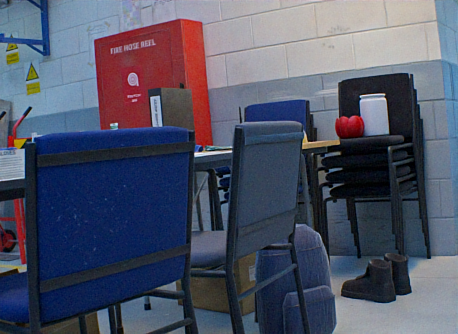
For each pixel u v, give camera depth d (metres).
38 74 5.102
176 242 1.406
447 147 3.384
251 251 1.702
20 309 1.220
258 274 2.188
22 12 5.173
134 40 4.200
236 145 1.571
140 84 4.201
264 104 3.832
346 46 3.653
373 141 2.958
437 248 3.459
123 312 2.886
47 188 1.106
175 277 1.418
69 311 1.181
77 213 1.170
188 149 1.392
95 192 1.199
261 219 1.735
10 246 5.031
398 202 2.991
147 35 4.136
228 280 1.612
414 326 2.276
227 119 4.142
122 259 1.279
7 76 5.339
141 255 1.322
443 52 3.417
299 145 1.929
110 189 1.229
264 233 1.766
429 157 3.445
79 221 1.176
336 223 3.789
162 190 1.348
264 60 3.955
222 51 4.116
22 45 5.197
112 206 1.239
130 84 4.248
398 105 3.311
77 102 4.875
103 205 1.220
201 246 1.787
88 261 1.206
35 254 1.106
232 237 1.600
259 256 2.192
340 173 3.149
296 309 2.110
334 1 3.665
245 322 2.577
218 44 4.128
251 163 1.634
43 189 1.101
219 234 1.971
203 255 1.693
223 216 4.224
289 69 3.867
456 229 3.443
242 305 2.673
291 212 1.926
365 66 3.602
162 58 4.084
